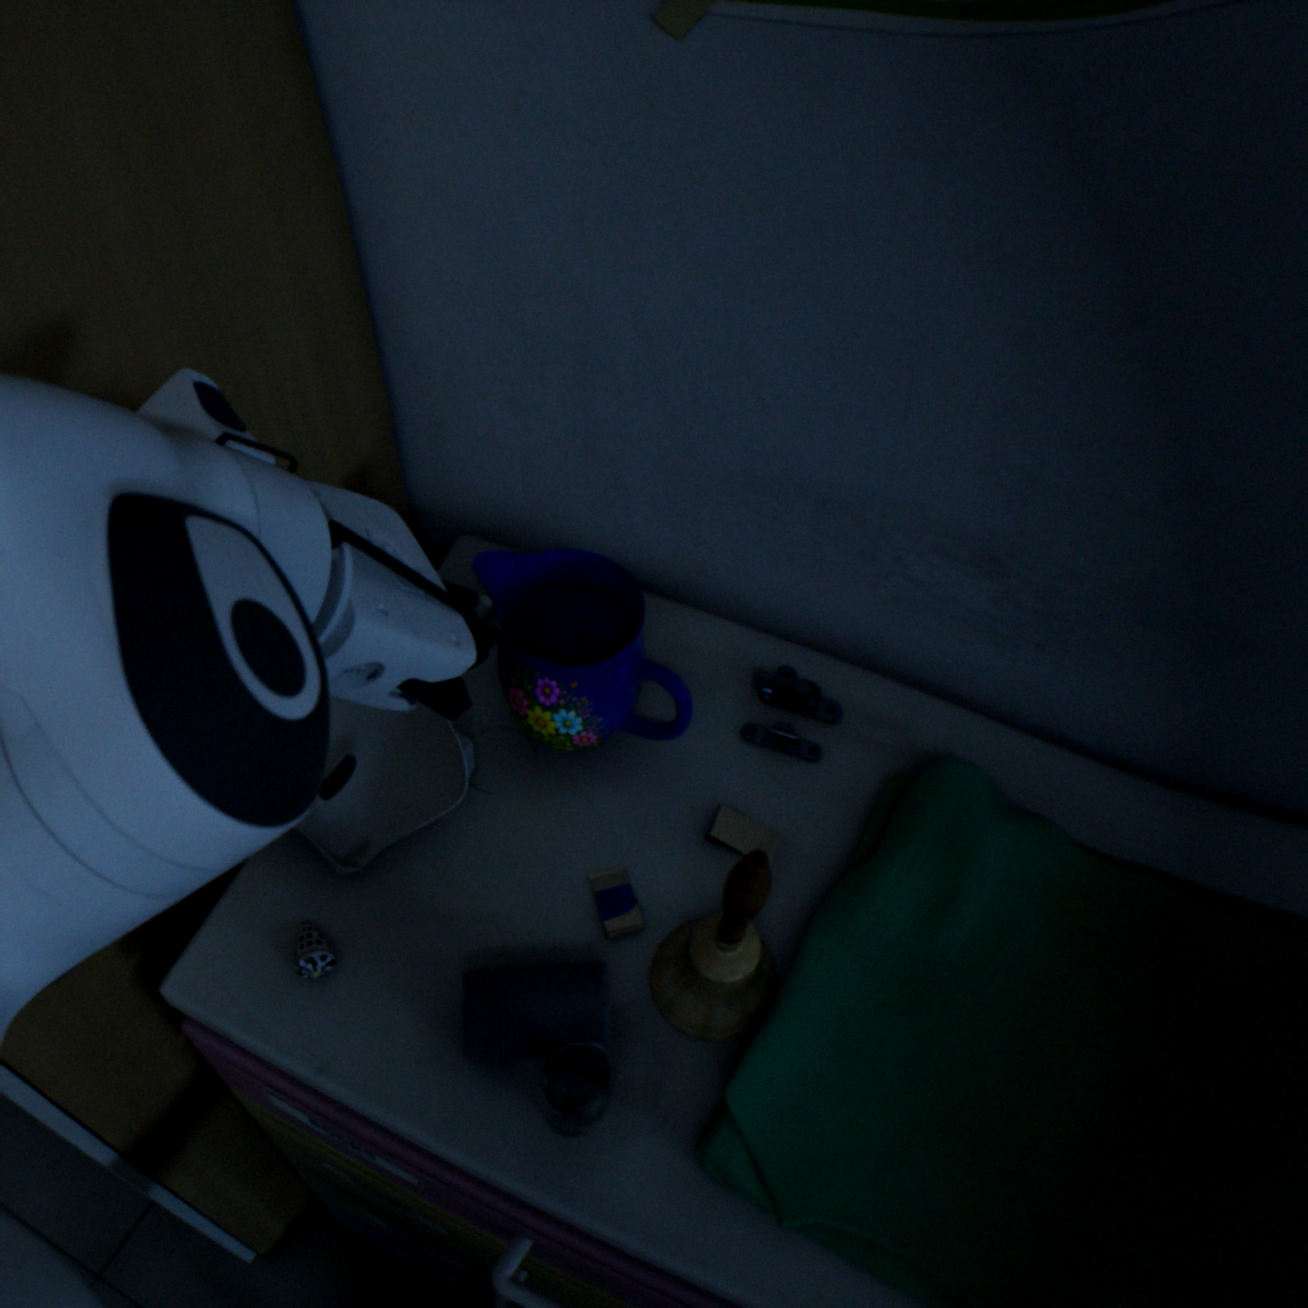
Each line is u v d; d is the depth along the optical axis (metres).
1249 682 0.489
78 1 0.479
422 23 0.567
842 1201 0.505
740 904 0.522
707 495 0.714
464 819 0.752
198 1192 1.099
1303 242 0.353
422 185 0.668
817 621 0.725
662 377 0.664
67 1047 0.790
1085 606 0.534
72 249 0.537
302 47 0.616
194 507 0.351
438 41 0.571
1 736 0.342
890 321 0.511
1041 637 0.576
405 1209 0.855
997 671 0.625
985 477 0.533
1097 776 0.579
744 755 0.702
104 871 0.334
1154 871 0.517
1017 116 0.379
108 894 0.342
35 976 0.376
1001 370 0.477
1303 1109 0.421
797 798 0.669
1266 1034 0.439
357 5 0.583
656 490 0.744
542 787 0.745
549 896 0.698
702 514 0.730
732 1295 0.512
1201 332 0.391
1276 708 0.490
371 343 0.789
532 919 0.693
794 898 0.632
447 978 0.690
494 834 0.737
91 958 0.773
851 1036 0.550
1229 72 0.331
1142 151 0.359
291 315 0.700
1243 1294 0.397
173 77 0.545
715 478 0.697
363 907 0.739
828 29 0.410
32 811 0.333
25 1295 0.173
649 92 0.511
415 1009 0.686
